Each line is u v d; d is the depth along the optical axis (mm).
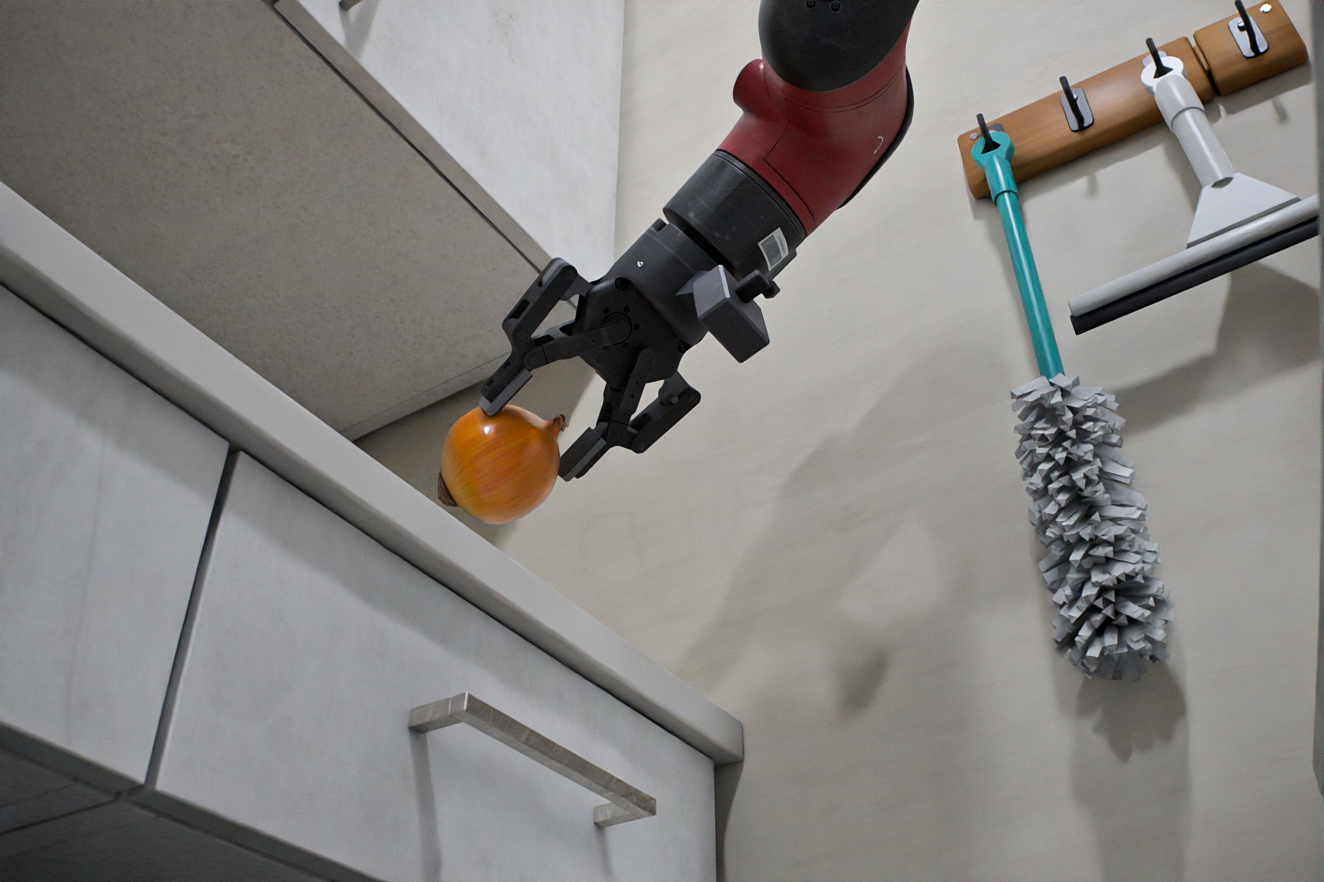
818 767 783
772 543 903
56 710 410
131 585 456
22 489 427
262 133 949
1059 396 752
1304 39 865
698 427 1012
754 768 810
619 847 680
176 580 476
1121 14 988
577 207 1144
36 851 493
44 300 457
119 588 451
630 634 934
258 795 475
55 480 441
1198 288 808
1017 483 811
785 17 643
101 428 467
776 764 802
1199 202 786
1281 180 814
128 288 484
